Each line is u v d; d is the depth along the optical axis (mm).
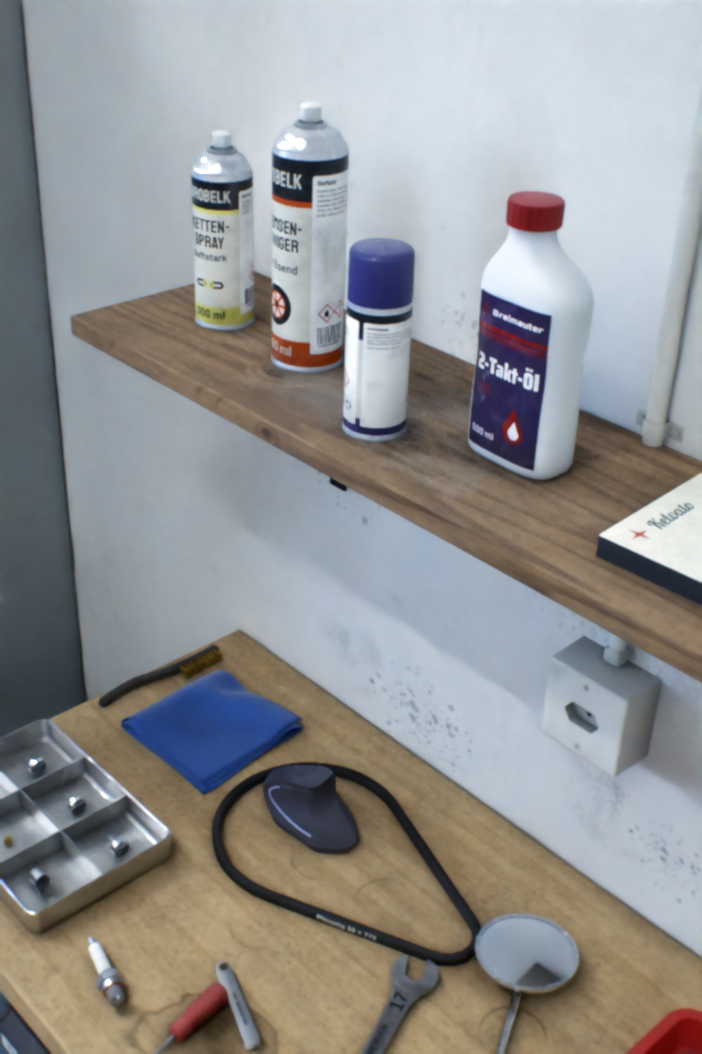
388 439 1011
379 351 972
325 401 1072
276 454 1434
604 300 1024
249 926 1199
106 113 1465
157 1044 1086
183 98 1349
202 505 1589
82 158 1535
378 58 1122
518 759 1292
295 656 1543
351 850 1287
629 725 1104
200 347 1164
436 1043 1094
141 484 1687
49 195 1621
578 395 940
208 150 1136
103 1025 1100
